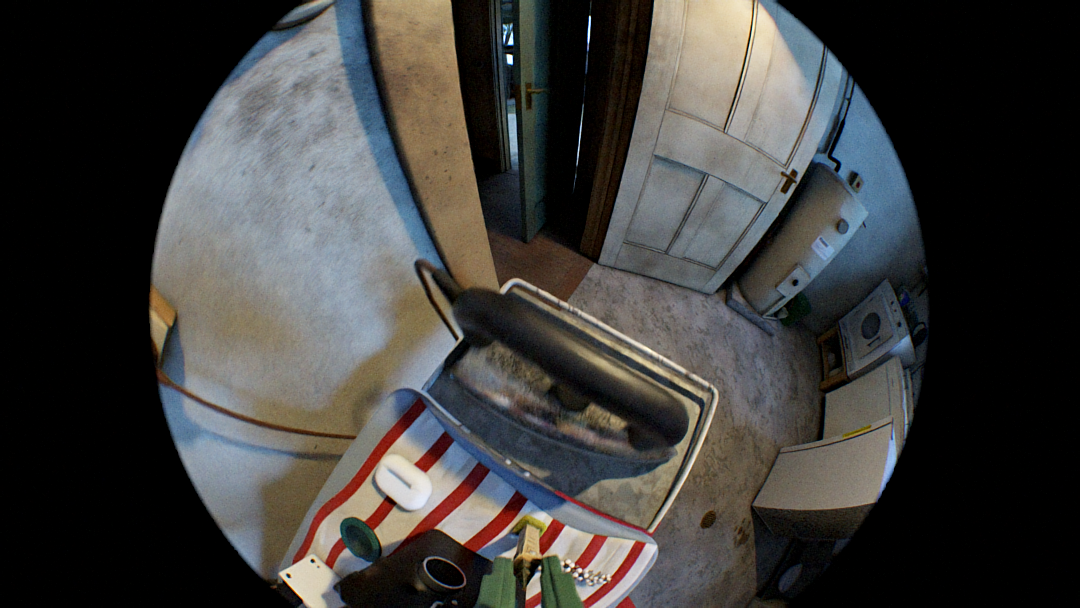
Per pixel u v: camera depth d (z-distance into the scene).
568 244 1.558
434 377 0.224
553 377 0.114
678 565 0.465
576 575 0.100
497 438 0.197
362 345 0.247
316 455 0.198
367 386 0.280
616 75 0.553
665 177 0.833
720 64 0.301
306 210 0.117
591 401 0.109
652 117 0.619
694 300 1.310
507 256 1.491
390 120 0.131
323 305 0.174
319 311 0.172
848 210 0.302
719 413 0.909
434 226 0.252
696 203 0.864
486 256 0.383
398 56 0.084
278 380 0.134
